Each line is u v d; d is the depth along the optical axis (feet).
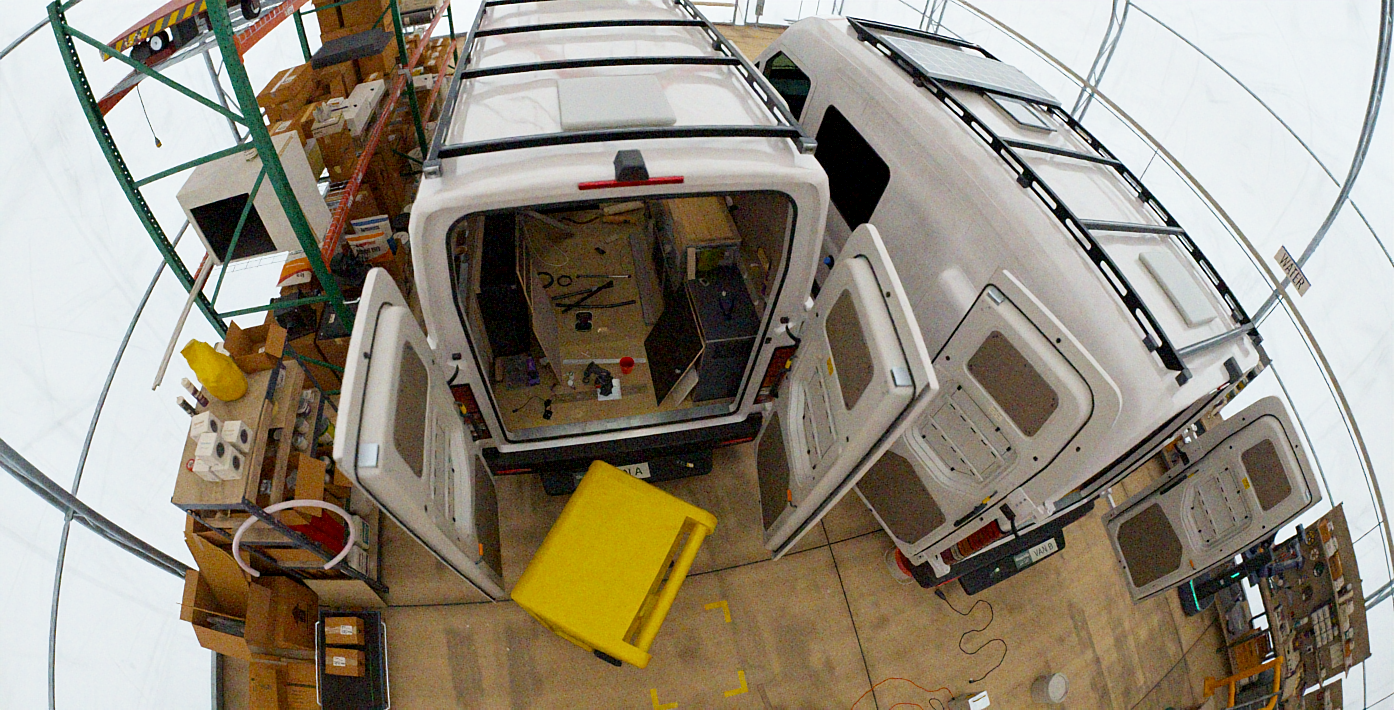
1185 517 7.167
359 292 13.116
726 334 10.069
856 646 10.185
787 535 8.792
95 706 3.818
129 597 6.096
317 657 9.063
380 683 8.524
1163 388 4.619
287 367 8.049
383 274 5.429
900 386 4.997
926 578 9.670
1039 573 11.032
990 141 7.913
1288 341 8.205
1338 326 5.746
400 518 4.986
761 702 9.429
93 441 6.140
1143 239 6.591
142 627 6.163
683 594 10.960
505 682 9.429
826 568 11.400
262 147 6.972
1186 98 10.997
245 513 6.665
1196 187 11.175
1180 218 12.876
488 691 9.257
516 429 11.079
